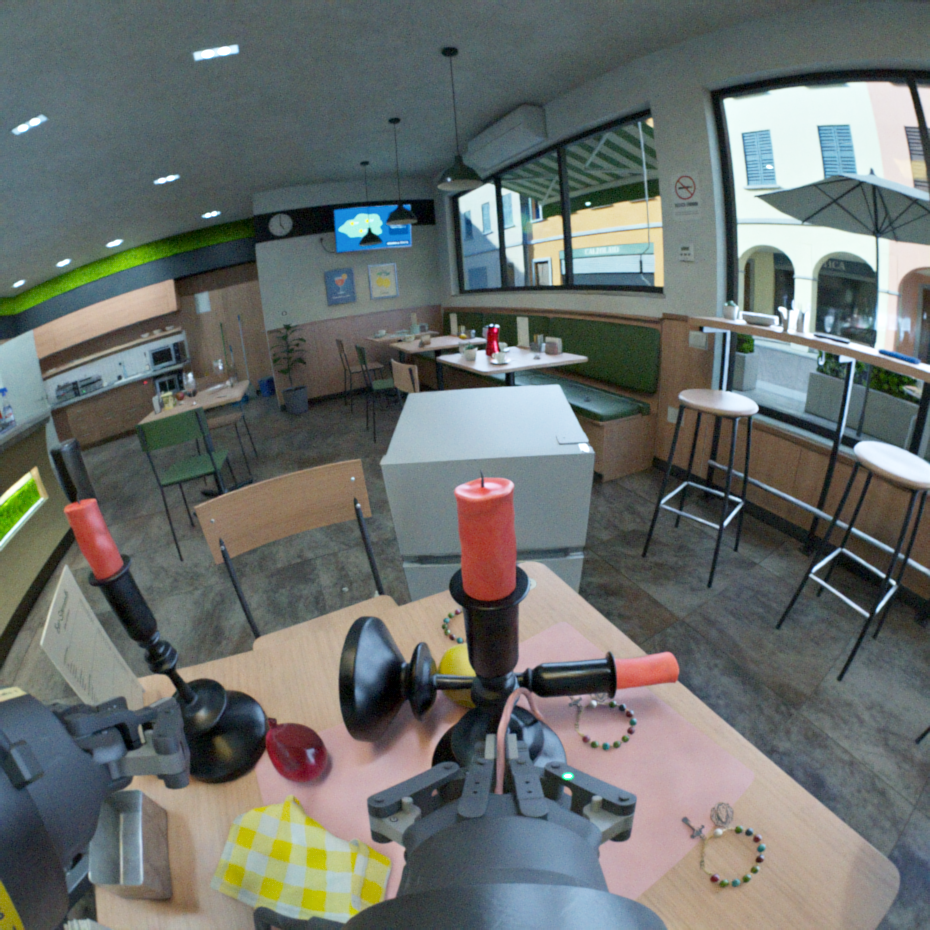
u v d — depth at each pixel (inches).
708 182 64.41
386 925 2.29
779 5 24.23
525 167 144.23
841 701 36.25
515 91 86.42
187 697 12.98
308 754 12.60
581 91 81.14
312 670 18.82
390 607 40.15
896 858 14.20
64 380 176.73
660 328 91.35
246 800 11.98
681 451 96.45
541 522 49.74
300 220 162.63
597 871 3.68
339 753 14.45
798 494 68.16
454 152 141.45
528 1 43.00
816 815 8.63
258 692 17.31
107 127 49.67
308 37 48.02
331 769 13.72
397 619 22.20
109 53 25.83
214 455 87.35
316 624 38.05
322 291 181.40
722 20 36.28
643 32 48.86
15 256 86.18
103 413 180.87
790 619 52.08
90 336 168.90
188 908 6.98
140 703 14.50
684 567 68.21
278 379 187.93
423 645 15.16
